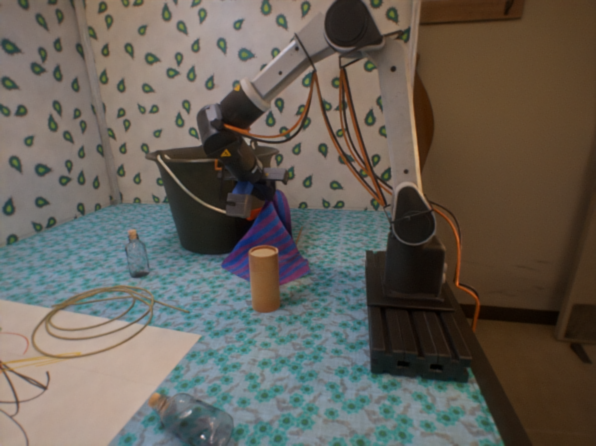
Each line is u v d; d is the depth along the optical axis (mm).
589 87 1592
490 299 2016
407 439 354
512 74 1630
